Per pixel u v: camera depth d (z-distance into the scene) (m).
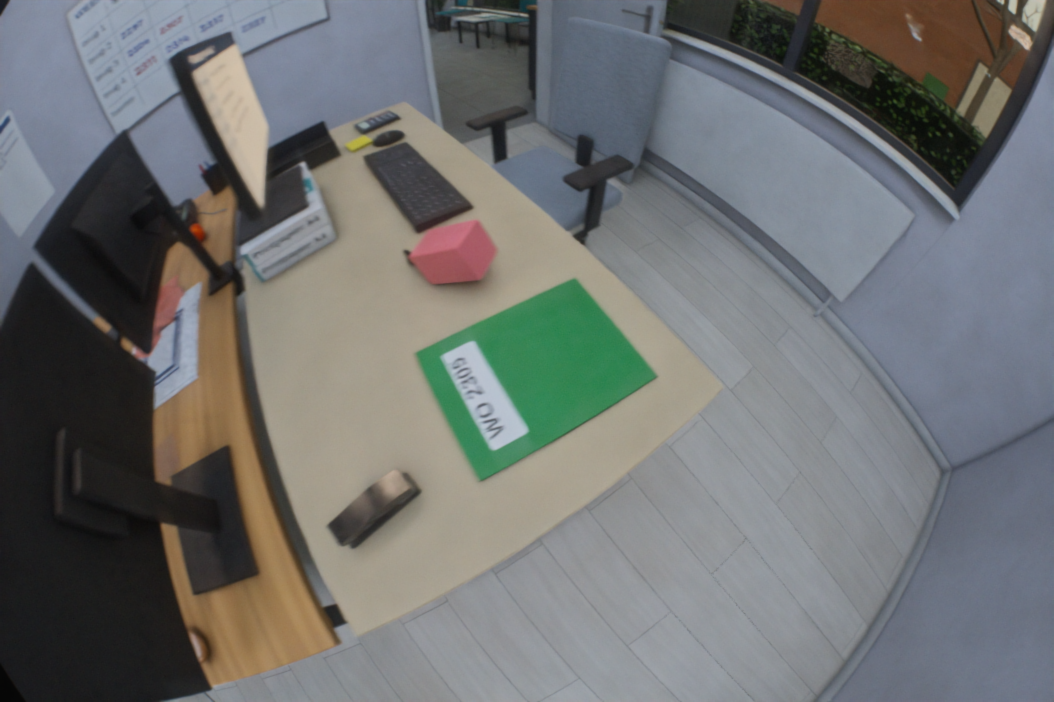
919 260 0.955
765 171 1.391
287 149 0.973
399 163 0.858
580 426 0.520
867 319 1.327
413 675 0.775
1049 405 0.409
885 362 1.305
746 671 0.759
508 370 0.559
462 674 0.795
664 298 1.586
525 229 0.736
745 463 1.188
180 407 0.490
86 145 0.499
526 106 2.679
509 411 0.524
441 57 3.771
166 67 0.624
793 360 1.427
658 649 0.846
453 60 3.638
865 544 0.955
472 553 0.420
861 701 0.439
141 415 0.334
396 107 1.134
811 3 0.760
